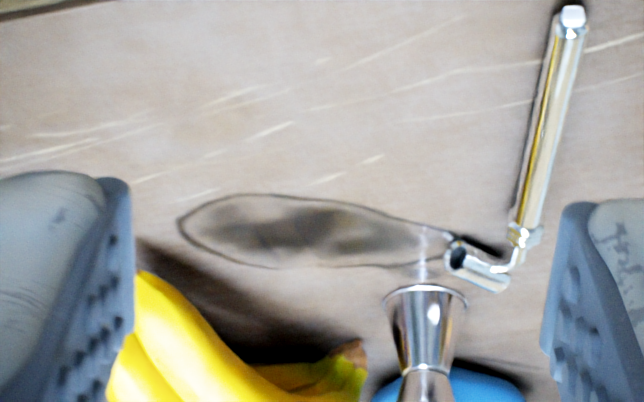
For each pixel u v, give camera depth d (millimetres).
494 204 592
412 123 533
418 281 667
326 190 586
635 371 84
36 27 484
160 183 585
